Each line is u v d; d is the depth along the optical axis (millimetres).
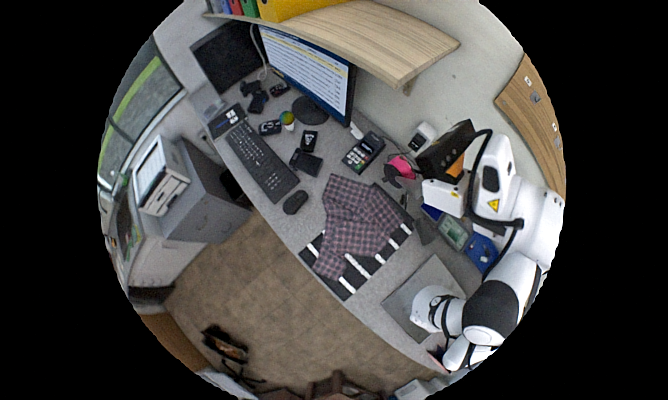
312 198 673
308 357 1134
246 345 1149
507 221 121
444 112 452
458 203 199
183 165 921
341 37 229
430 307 429
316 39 239
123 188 706
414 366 1024
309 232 634
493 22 119
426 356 443
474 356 140
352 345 1177
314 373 1059
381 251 603
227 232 1429
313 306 1310
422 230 595
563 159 109
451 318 318
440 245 603
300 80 615
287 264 1427
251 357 1098
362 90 674
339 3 298
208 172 1172
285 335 1213
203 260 1421
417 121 569
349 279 575
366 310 540
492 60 217
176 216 852
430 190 237
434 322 383
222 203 1095
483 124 362
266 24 287
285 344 1180
